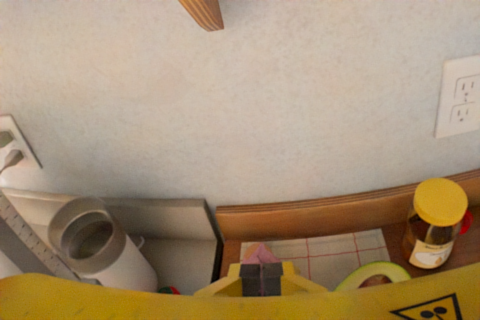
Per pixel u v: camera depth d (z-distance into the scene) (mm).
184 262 410
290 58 317
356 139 349
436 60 294
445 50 288
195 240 446
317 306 72
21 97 397
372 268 298
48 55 358
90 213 359
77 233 350
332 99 331
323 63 314
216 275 403
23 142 432
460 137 331
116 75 355
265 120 353
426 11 275
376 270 294
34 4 330
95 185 453
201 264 403
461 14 270
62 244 315
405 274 274
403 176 367
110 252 307
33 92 388
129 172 425
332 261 359
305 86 328
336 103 332
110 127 392
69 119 398
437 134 327
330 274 342
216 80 339
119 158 415
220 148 380
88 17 328
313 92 330
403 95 317
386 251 347
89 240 361
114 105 374
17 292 76
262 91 337
